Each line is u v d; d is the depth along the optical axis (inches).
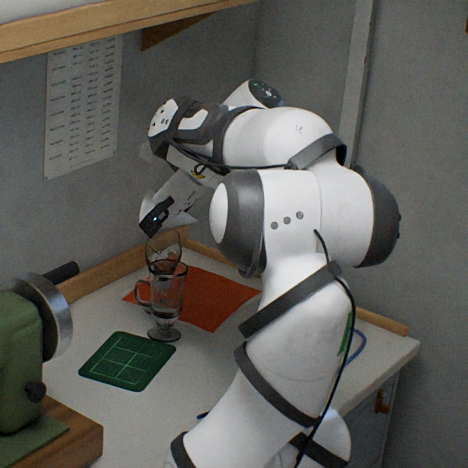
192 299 89.18
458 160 83.06
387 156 88.91
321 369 47.48
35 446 64.62
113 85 83.89
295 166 48.67
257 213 46.42
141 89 87.08
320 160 49.72
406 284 90.13
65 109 80.17
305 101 95.29
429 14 82.26
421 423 91.90
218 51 94.29
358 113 88.13
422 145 85.66
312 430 51.33
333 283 46.71
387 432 87.16
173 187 69.02
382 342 85.84
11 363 62.81
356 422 80.52
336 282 46.87
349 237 47.46
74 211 84.99
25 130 77.43
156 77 88.20
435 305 88.00
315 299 45.99
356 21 85.55
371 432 83.98
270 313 46.64
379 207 47.87
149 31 83.89
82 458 66.89
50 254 84.20
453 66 81.51
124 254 91.30
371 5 84.32
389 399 84.92
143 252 93.19
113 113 85.00
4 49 58.67
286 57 96.04
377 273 92.59
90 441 67.04
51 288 64.84
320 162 49.67
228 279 93.22
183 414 74.53
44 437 65.54
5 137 75.95
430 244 87.12
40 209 81.55
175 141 59.54
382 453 87.88
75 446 65.86
